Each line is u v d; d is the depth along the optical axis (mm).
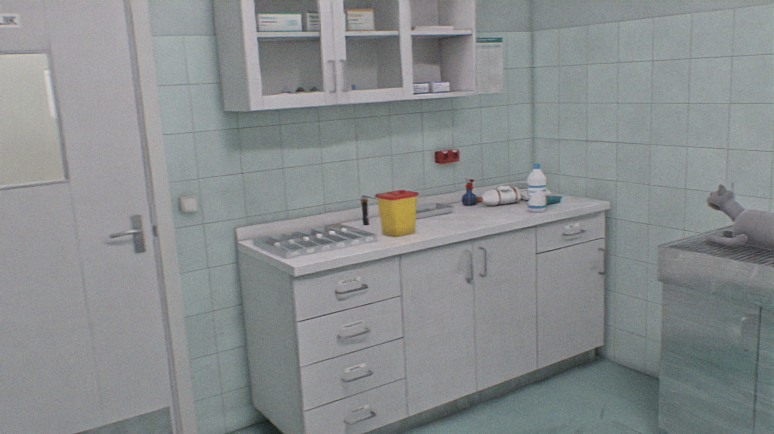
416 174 3661
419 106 3610
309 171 3314
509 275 3340
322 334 2809
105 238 2856
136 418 3032
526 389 3557
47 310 2774
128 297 2941
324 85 2961
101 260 2860
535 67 3983
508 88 3928
